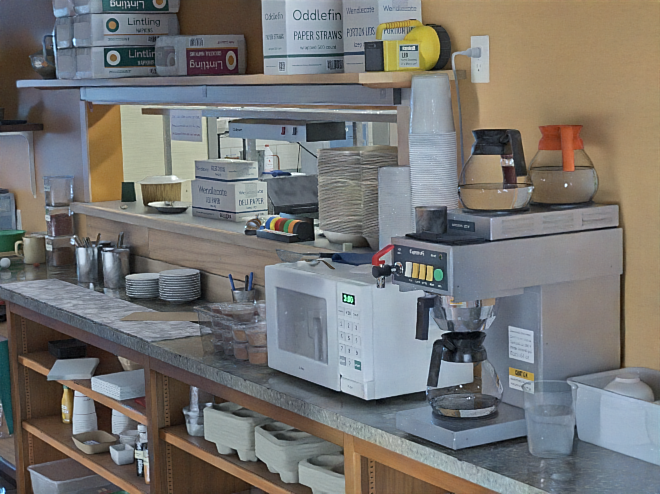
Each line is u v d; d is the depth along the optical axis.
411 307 3.384
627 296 3.120
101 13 4.793
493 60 3.452
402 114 3.790
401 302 3.367
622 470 2.761
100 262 5.486
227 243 4.770
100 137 5.814
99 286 5.350
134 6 4.824
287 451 3.646
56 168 6.154
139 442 4.985
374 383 3.351
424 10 3.681
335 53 3.856
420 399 3.395
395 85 3.569
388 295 3.346
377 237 3.984
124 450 4.775
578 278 3.041
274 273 3.665
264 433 3.750
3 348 5.443
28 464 5.485
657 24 2.965
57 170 6.146
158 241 5.261
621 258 3.100
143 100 5.197
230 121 4.988
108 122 5.826
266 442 3.724
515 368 3.092
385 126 7.460
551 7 3.249
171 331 4.362
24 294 5.187
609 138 3.123
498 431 2.967
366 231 4.046
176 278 4.857
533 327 3.025
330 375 3.464
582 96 3.187
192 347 4.117
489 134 2.981
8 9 6.505
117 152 5.860
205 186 5.074
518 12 3.353
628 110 3.063
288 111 4.689
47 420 5.427
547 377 3.026
